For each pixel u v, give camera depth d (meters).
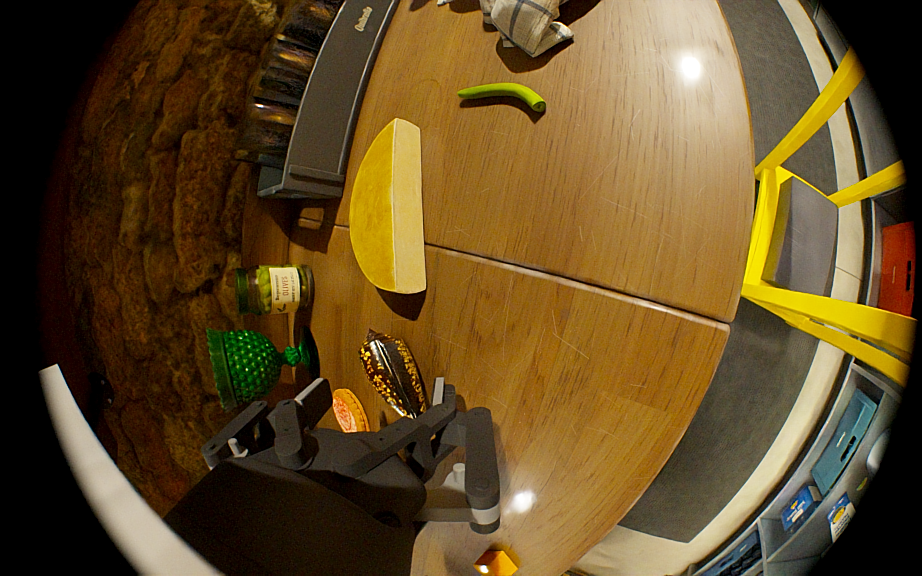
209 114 0.230
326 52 0.190
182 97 0.173
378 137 0.189
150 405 0.207
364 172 0.200
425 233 0.197
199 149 0.232
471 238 0.173
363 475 0.074
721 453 0.605
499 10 0.113
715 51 0.069
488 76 0.158
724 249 0.089
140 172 0.161
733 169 0.081
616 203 0.120
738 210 0.083
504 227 0.159
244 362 0.244
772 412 0.488
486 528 0.067
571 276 0.138
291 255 0.393
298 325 0.386
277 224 0.371
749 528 0.341
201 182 0.255
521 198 0.151
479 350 0.174
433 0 0.188
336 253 0.284
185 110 0.188
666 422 0.106
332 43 0.190
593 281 0.131
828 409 0.271
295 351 0.338
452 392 0.152
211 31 0.151
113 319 0.145
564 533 0.136
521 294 0.155
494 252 0.164
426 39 0.193
